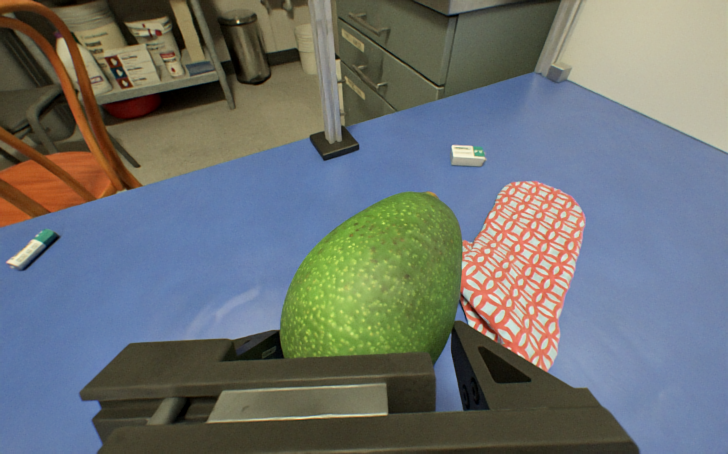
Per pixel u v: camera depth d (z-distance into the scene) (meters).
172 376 0.077
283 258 0.344
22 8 0.618
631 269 0.328
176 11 1.776
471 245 0.340
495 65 0.684
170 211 0.395
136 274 0.333
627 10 0.502
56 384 0.262
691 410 0.242
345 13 0.933
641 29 0.494
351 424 0.062
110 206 0.403
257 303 0.308
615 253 0.342
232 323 0.295
